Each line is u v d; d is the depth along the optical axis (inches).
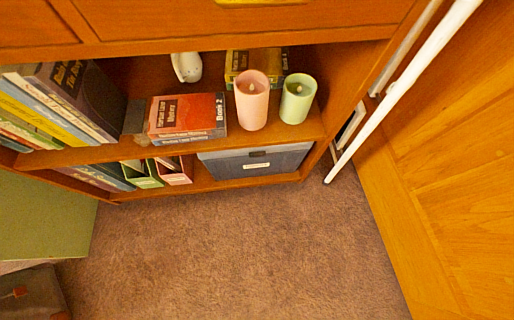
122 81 22.13
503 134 14.75
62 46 8.82
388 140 26.60
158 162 26.68
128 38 8.78
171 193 30.36
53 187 25.06
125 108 20.37
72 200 27.55
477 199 17.03
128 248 29.63
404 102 22.99
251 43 9.80
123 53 9.45
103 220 31.16
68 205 26.86
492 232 16.30
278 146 22.21
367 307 27.27
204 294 27.50
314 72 21.43
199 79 22.34
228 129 19.88
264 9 8.40
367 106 29.46
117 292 27.39
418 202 23.27
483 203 16.64
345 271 28.98
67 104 13.92
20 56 8.98
